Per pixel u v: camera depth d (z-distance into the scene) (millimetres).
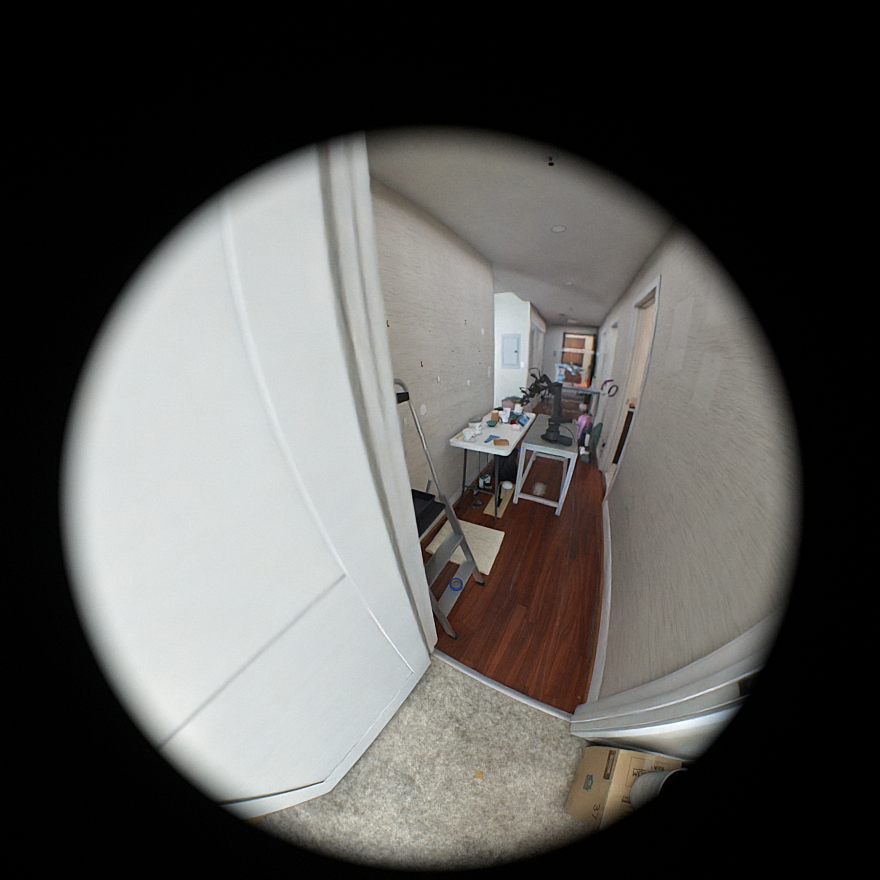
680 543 590
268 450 215
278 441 222
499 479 2557
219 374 147
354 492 337
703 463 524
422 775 603
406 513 549
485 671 999
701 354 510
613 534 1444
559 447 1657
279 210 105
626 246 823
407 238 800
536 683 900
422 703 889
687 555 528
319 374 231
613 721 451
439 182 552
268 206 95
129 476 101
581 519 1874
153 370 97
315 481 273
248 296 133
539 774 542
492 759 637
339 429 281
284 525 255
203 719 156
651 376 1098
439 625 1254
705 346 473
